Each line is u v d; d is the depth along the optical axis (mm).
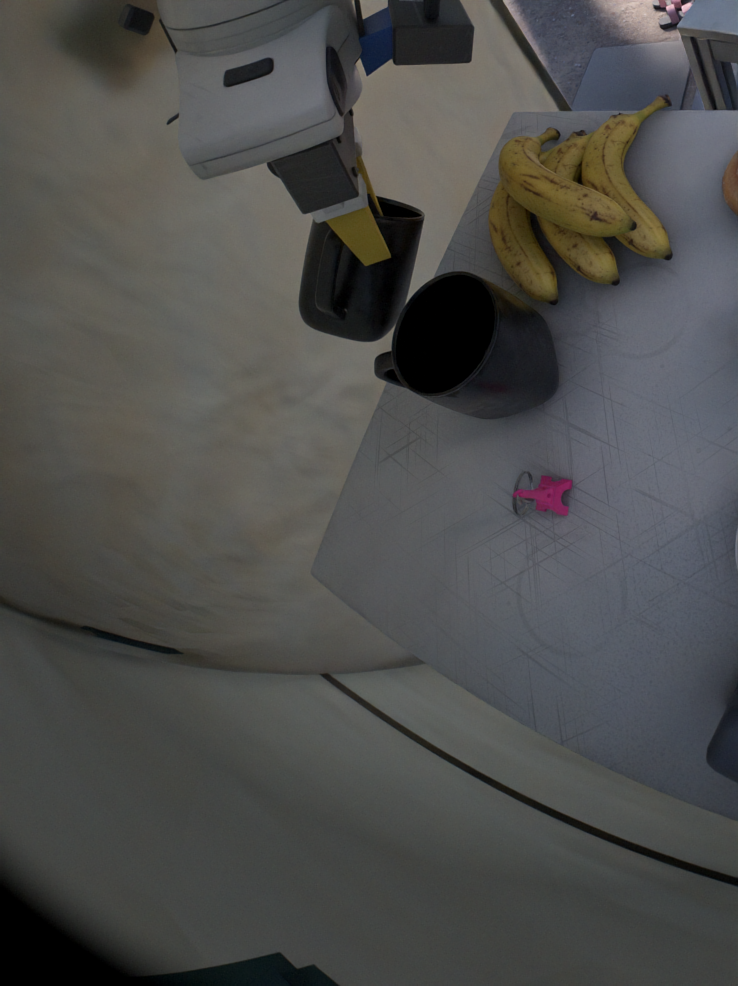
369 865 136
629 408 319
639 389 325
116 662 199
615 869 197
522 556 276
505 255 390
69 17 237
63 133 242
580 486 296
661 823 269
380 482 336
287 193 405
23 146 219
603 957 109
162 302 300
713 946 126
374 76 490
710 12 599
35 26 220
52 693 126
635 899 166
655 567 252
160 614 251
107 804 83
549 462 312
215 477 321
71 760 93
